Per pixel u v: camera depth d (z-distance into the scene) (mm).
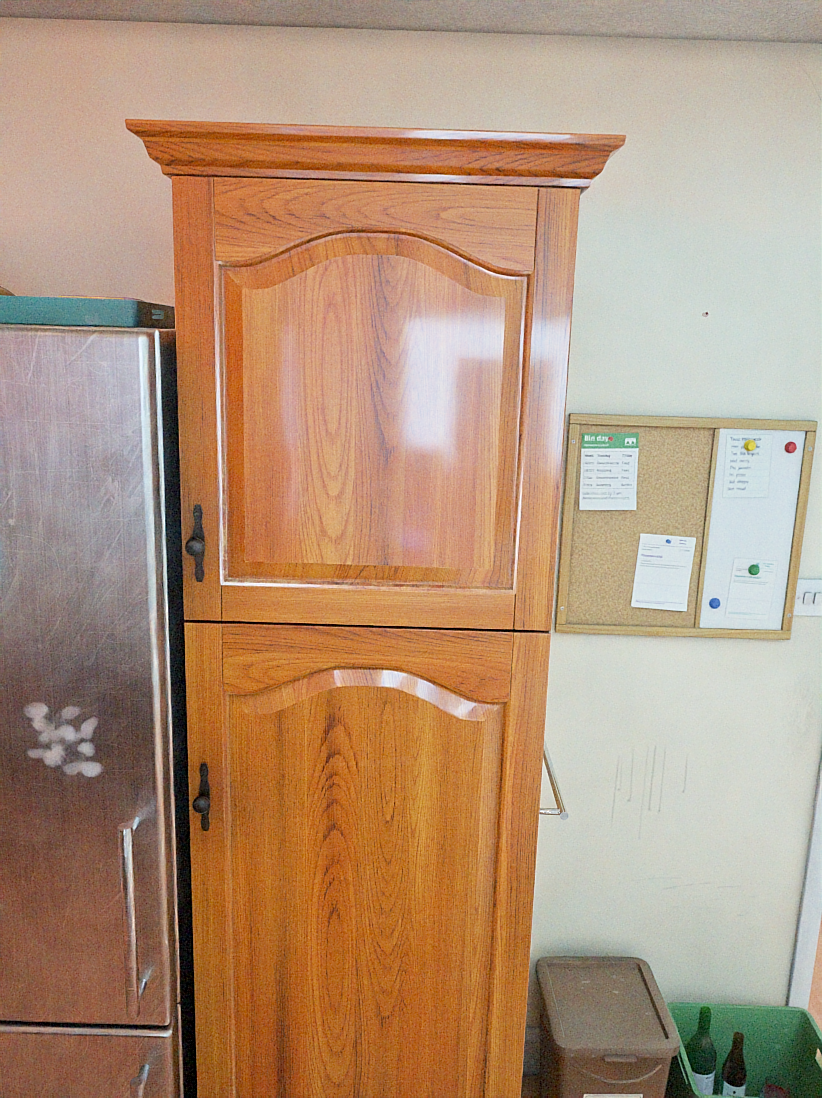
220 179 1320
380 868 1567
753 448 1977
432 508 1428
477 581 1460
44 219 1902
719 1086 2234
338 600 1459
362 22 1782
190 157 1304
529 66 1834
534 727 1506
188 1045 1686
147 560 1370
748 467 2001
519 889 1573
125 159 1875
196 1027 1637
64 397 1316
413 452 1408
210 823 1547
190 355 1375
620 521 2030
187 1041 1678
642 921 2264
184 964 1637
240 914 1593
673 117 1854
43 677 1411
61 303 1472
